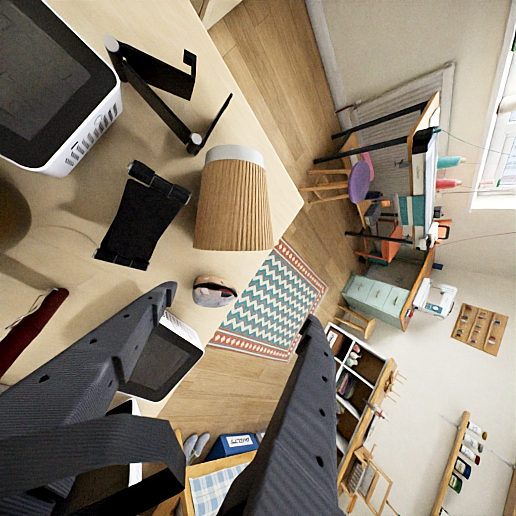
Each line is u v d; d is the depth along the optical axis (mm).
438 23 950
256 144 256
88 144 146
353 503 1526
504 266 1860
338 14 1131
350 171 1229
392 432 1825
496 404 1567
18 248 146
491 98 1029
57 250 160
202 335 274
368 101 1404
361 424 1662
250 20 988
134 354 54
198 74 194
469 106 1120
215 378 1440
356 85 1367
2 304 148
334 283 2327
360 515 1658
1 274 144
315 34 1259
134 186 136
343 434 2011
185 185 211
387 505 1604
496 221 1560
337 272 2307
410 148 1005
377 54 1171
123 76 152
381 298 2142
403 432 1783
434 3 911
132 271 199
